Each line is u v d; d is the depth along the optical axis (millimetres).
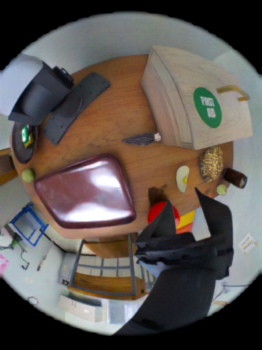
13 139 126
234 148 218
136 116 177
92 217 255
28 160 158
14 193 624
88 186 219
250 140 122
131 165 213
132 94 158
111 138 191
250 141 123
